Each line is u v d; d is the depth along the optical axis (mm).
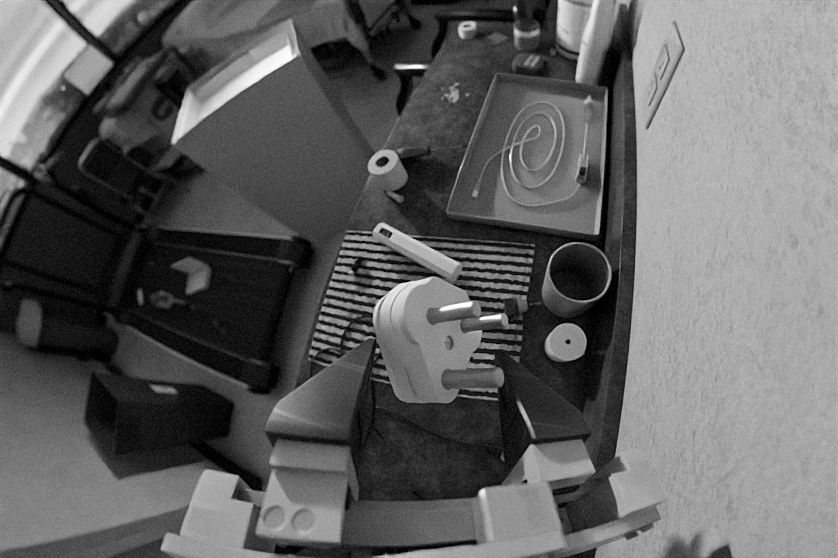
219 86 784
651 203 292
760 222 122
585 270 390
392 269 424
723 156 160
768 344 105
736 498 96
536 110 526
